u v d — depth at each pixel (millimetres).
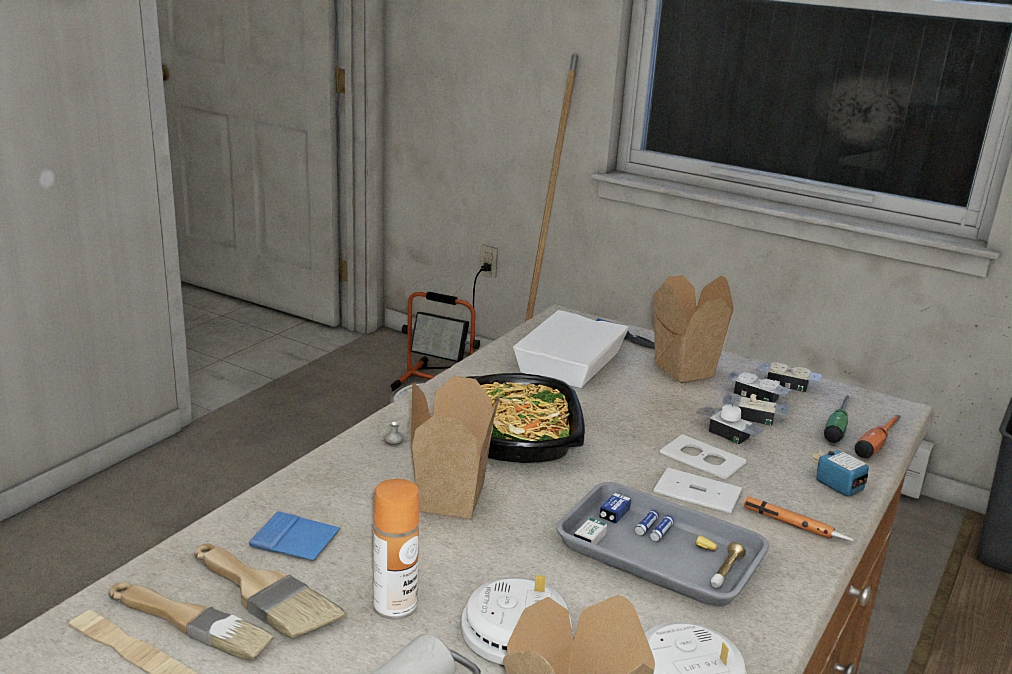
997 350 2985
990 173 2909
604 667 993
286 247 4160
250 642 1118
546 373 1776
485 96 3623
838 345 3232
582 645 1011
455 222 3874
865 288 3128
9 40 2533
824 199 3181
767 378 1806
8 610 2531
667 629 1137
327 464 1488
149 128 2956
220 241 4347
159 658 1105
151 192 3020
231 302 4383
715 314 1751
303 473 1463
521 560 1301
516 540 1340
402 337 4140
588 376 1762
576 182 3540
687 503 1442
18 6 2531
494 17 3502
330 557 1286
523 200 3679
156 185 3030
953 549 2970
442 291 4018
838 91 3071
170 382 3281
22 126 2620
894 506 1754
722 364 1876
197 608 1163
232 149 4124
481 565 1287
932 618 2679
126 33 2811
